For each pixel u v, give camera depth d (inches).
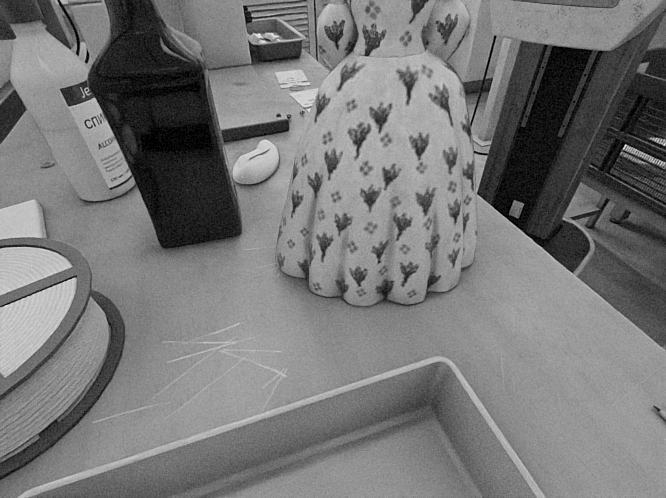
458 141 10.36
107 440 9.26
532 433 8.99
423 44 9.49
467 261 13.07
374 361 10.63
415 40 9.24
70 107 14.65
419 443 8.06
